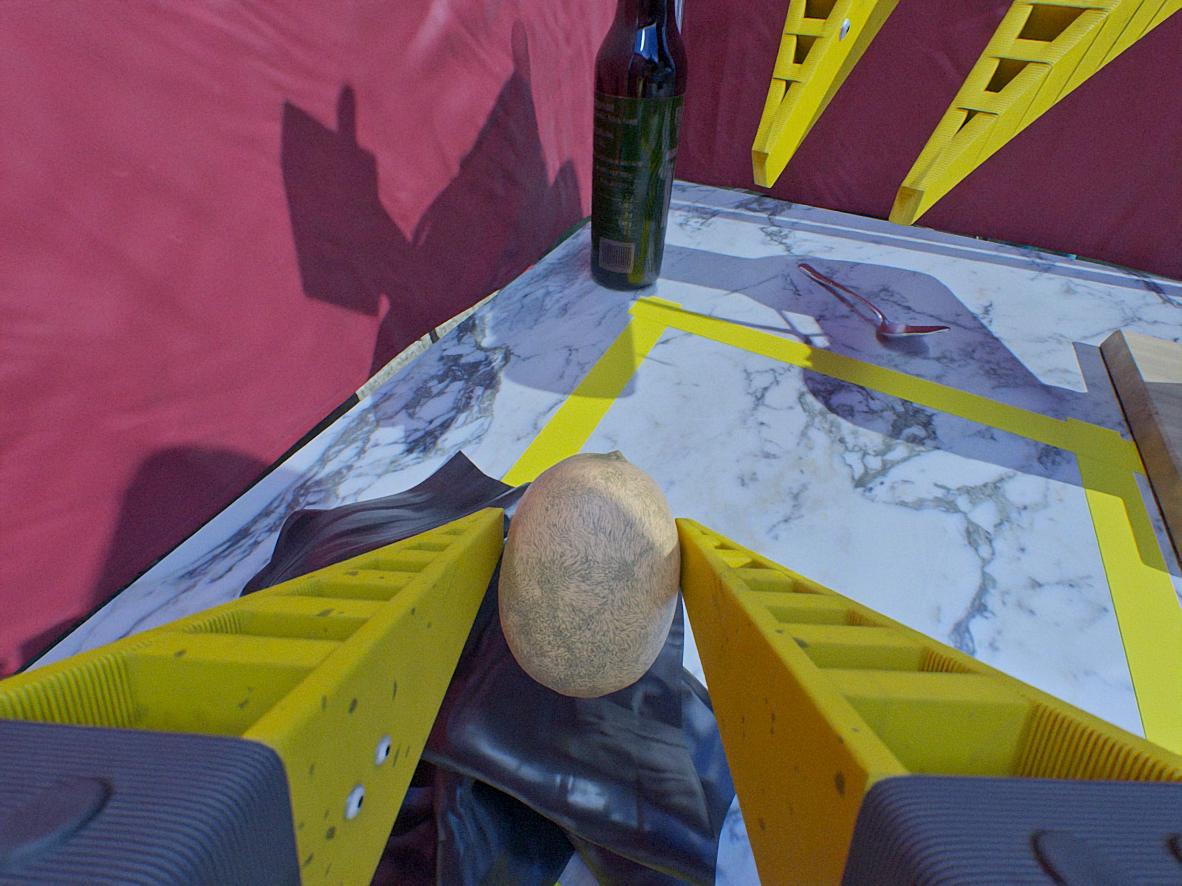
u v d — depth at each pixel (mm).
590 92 363
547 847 128
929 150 74
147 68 142
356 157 218
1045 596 184
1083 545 200
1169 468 215
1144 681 162
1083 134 339
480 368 282
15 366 137
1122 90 315
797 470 229
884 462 232
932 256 385
